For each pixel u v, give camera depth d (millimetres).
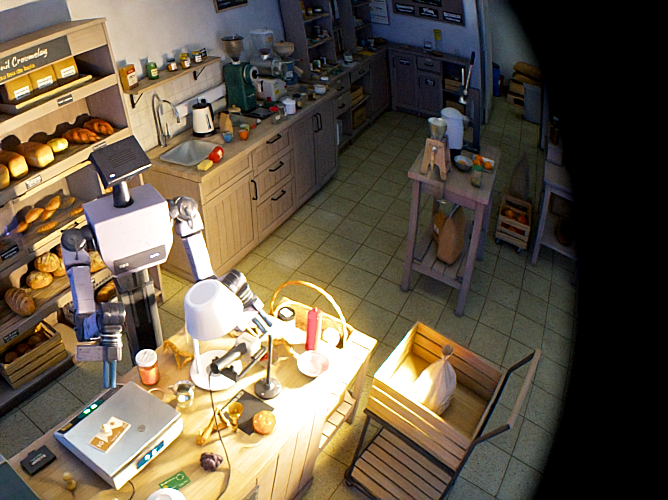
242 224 3387
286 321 1972
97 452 1453
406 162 3995
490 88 4060
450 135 2165
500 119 4091
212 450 1430
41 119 2926
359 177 4042
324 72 4012
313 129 3609
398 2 4289
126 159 1741
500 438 1599
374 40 4821
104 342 1477
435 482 1587
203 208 3077
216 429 1479
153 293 2268
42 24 2740
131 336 2376
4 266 2700
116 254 1903
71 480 1464
